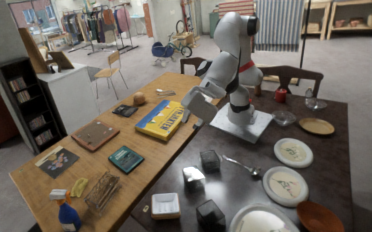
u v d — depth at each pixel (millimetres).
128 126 1504
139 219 871
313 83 2947
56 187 1096
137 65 5132
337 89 2717
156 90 1976
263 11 2915
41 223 926
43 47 4745
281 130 1207
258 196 875
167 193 960
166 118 1440
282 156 1018
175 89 1924
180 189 967
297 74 1514
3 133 2814
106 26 6097
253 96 1594
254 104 1494
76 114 2740
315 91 1456
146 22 5504
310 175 925
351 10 4442
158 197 907
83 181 1092
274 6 2806
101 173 1131
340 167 941
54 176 1168
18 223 1746
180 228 811
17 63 2266
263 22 2959
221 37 910
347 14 4501
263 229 756
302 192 849
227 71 722
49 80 2417
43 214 964
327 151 1026
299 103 1414
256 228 762
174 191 963
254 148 1117
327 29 4797
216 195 909
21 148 2727
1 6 2118
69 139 1480
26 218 1773
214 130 1310
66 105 2614
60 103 2550
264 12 2909
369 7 4272
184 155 1160
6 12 2156
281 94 1427
